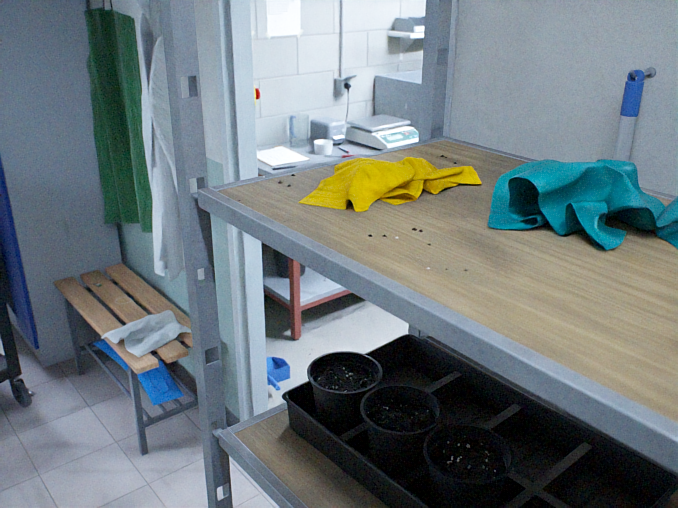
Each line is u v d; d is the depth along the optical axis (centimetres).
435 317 65.9
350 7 372.2
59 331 317.4
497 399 121.9
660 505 94.3
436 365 132.1
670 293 70.2
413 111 379.6
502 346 60.3
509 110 129.0
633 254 79.5
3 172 279.8
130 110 266.3
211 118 223.0
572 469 105.3
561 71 118.3
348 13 372.7
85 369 317.0
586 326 63.9
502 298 69.1
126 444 268.4
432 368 133.1
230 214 94.2
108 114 269.4
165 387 273.9
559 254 79.4
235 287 239.3
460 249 80.7
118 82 269.3
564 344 60.9
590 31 112.2
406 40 399.8
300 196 98.3
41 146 285.6
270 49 348.8
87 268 316.2
